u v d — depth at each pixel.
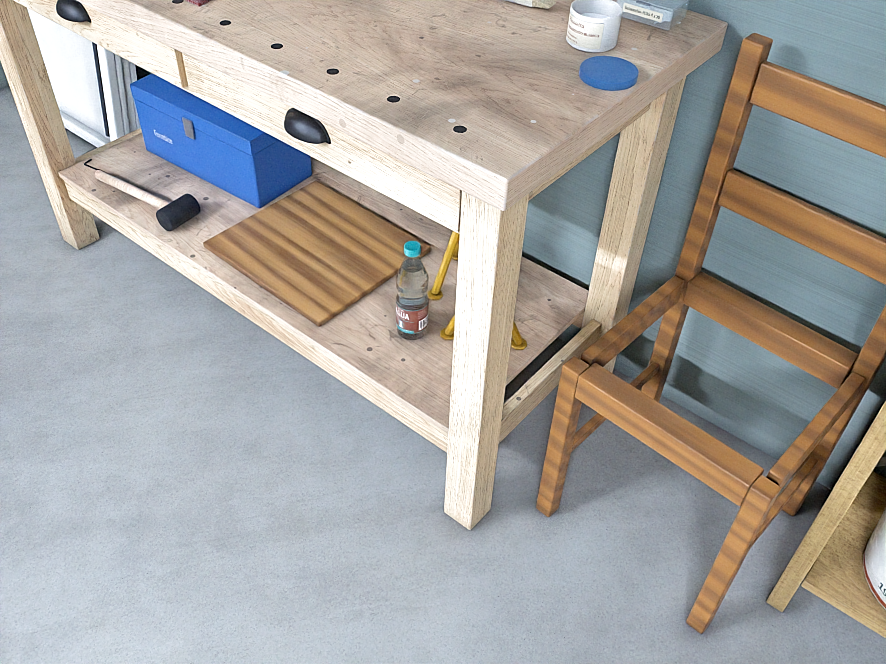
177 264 2.005
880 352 1.430
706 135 1.561
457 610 1.597
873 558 1.501
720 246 1.671
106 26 1.609
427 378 1.683
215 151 2.043
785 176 1.504
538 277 1.912
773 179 1.522
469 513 1.682
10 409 1.916
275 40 1.321
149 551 1.669
